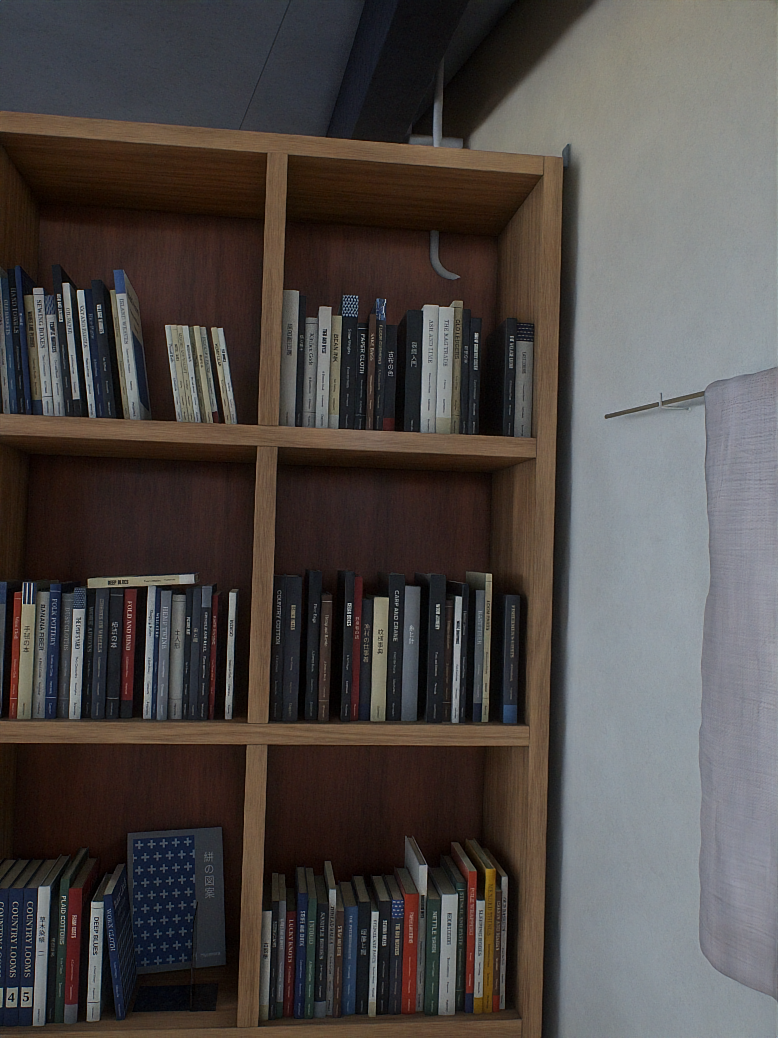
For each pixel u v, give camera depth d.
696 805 1.530
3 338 1.859
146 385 2.062
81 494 2.203
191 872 2.150
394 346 1.946
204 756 2.220
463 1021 1.888
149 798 2.202
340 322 1.935
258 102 2.882
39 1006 1.818
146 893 2.104
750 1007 1.393
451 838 2.285
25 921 1.822
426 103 2.855
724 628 1.364
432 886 1.996
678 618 1.595
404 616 1.941
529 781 1.916
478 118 2.504
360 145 1.910
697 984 1.510
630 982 1.687
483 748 2.300
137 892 2.099
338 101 2.790
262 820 1.851
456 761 2.291
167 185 2.075
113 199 2.169
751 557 1.329
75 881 1.884
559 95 2.074
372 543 2.281
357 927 1.915
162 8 2.393
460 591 1.959
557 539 2.005
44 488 2.193
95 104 2.927
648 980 1.636
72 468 2.202
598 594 1.840
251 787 1.850
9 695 1.882
